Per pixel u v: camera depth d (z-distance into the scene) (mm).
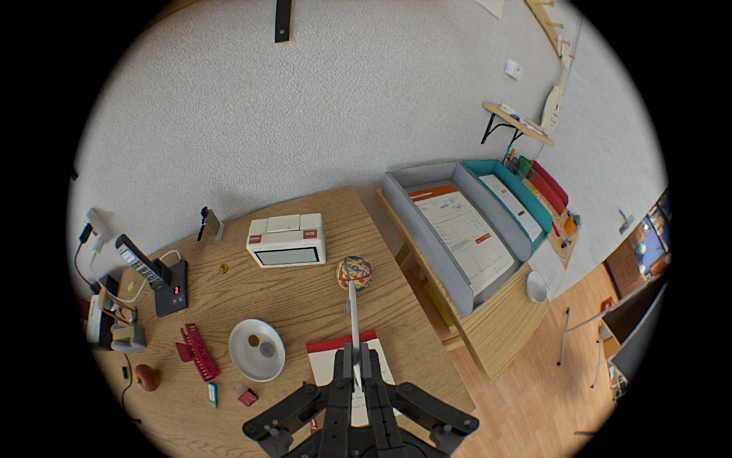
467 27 191
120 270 172
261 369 191
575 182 596
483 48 244
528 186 645
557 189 666
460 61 279
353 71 256
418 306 288
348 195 432
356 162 432
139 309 151
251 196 367
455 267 287
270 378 173
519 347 244
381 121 369
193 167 236
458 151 542
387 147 433
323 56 212
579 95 298
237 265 296
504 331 272
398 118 377
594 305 866
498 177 612
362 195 527
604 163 326
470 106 406
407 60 262
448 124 438
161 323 168
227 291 262
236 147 269
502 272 354
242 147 276
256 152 300
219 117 205
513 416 458
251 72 178
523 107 460
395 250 899
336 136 357
